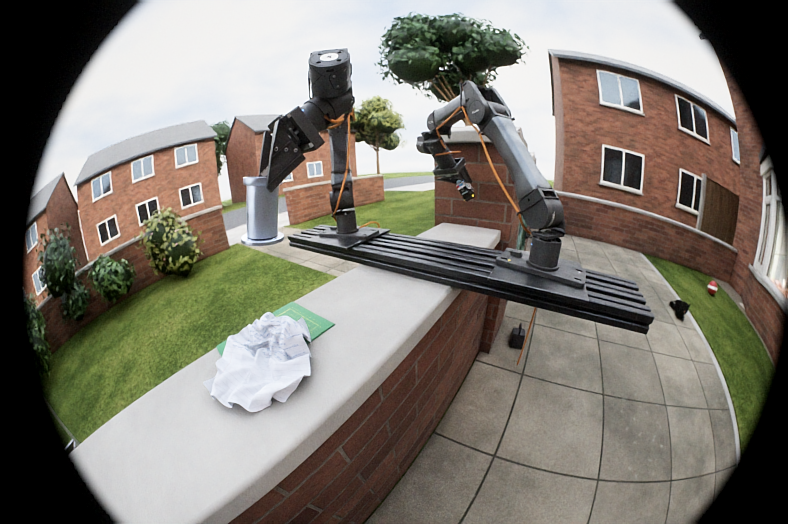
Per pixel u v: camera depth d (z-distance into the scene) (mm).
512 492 488
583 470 471
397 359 331
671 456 281
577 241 2785
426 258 508
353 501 352
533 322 1317
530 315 1385
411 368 434
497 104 408
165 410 166
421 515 460
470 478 568
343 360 298
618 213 2465
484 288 430
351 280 516
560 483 461
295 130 265
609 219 2589
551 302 366
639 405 606
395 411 418
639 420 540
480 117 414
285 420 206
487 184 817
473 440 707
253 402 208
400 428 466
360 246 606
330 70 231
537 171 381
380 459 415
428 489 547
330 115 297
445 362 634
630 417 577
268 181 267
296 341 283
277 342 298
